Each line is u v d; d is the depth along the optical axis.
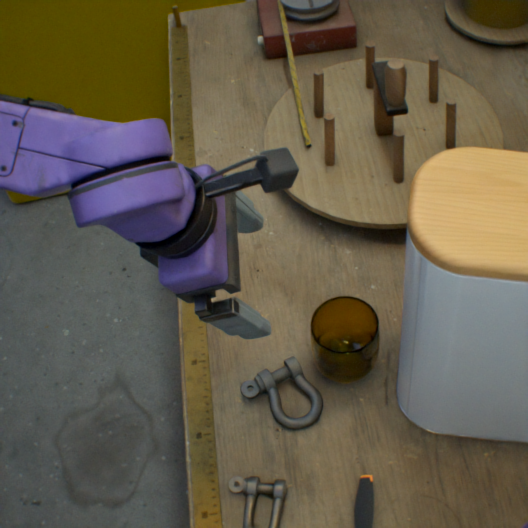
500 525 0.826
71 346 2.126
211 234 0.621
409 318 0.780
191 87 1.319
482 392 0.811
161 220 0.568
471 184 0.704
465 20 1.321
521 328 0.709
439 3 1.398
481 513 0.838
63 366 2.090
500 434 0.876
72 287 2.247
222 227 0.639
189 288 0.633
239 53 1.361
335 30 1.303
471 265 0.657
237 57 1.355
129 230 0.578
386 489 0.870
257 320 0.688
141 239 0.591
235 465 0.909
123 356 2.090
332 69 1.227
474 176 0.710
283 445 0.918
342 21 1.307
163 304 2.178
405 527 0.840
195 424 0.945
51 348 2.128
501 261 0.651
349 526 0.849
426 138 1.116
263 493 0.884
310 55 1.337
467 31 1.301
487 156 0.723
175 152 1.226
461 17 1.327
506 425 0.857
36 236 2.380
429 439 0.901
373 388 0.950
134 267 2.266
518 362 0.754
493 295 0.680
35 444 1.955
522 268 0.647
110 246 2.323
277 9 1.346
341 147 1.122
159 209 0.555
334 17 1.316
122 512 1.824
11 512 1.845
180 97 1.304
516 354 0.743
